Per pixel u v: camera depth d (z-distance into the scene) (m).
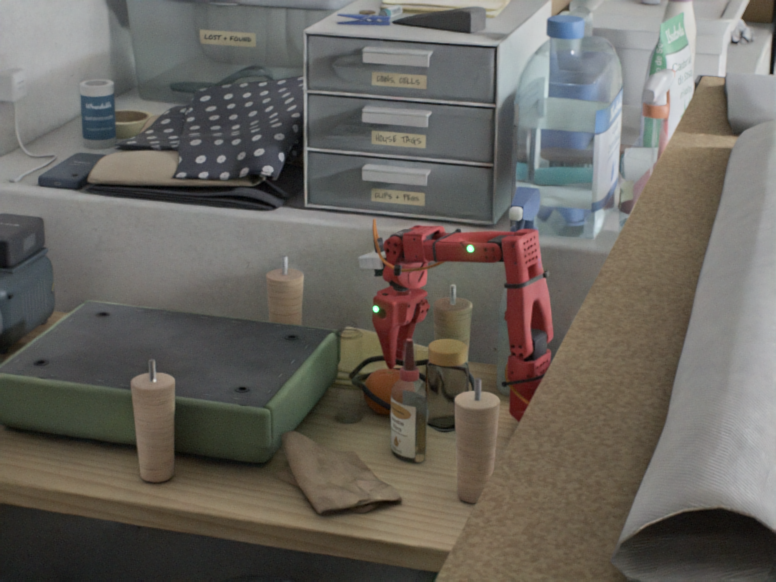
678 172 1.162
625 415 0.775
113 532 2.523
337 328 2.297
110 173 2.346
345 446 1.979
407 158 2.222
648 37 2.826
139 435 1.864
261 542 1.809
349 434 2.011
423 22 2.223
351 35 2.187
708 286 0.869
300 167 2.388
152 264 2.348
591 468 0.723
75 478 1.892
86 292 2.395
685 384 0.735
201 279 2.333
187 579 2.513
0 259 2.235
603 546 0.657
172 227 2.319
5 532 2.584
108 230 2.350
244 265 2.306
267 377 1.958
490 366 2.214
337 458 1.912
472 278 2.214
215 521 1.817
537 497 0.697
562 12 2.969
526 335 1.909
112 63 2.890
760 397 0.689
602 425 0.765
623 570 0.624
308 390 2.002
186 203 2.319
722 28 2.848
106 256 2.365
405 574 2.398
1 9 2.499
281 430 1.919
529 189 2.066
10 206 2.384
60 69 2.705
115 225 2.344
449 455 1.958
